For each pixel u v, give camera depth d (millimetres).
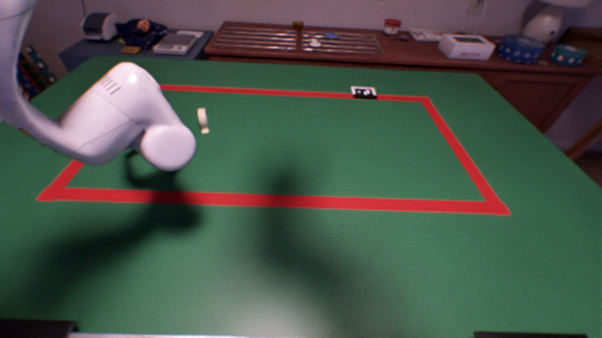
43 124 269
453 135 807
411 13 1524
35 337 373
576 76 1304
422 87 1026
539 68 1267
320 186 635
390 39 1453
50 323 386
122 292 445
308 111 869
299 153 718
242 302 442
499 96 1001
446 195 632
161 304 434
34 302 428
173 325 414
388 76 1082
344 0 1486
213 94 920
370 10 1519
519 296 469
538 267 510
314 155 714
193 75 1015
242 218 561
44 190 591
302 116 846
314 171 671
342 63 1285
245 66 1091
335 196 615
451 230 562
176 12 1550
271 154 710
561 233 569
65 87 911
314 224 558
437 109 913
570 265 516
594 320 446
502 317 443
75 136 301
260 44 1318
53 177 619
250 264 489
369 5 1501
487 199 628
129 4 1526
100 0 1515
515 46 1261
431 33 1550
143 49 1346
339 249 519
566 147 2193
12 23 214
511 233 563
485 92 1019
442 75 1112
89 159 315
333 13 1534
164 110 355
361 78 1059
